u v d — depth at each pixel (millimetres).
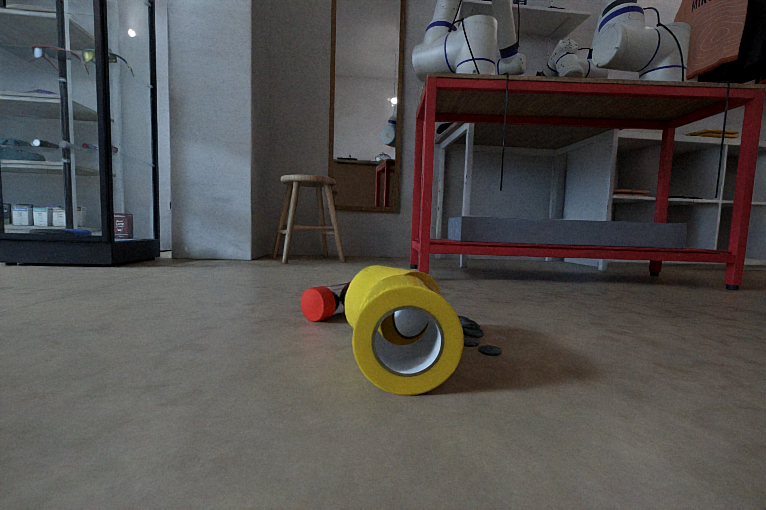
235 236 1850
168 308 795
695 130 2550
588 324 775
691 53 2270
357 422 357
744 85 1291
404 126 2325
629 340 667
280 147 2253
